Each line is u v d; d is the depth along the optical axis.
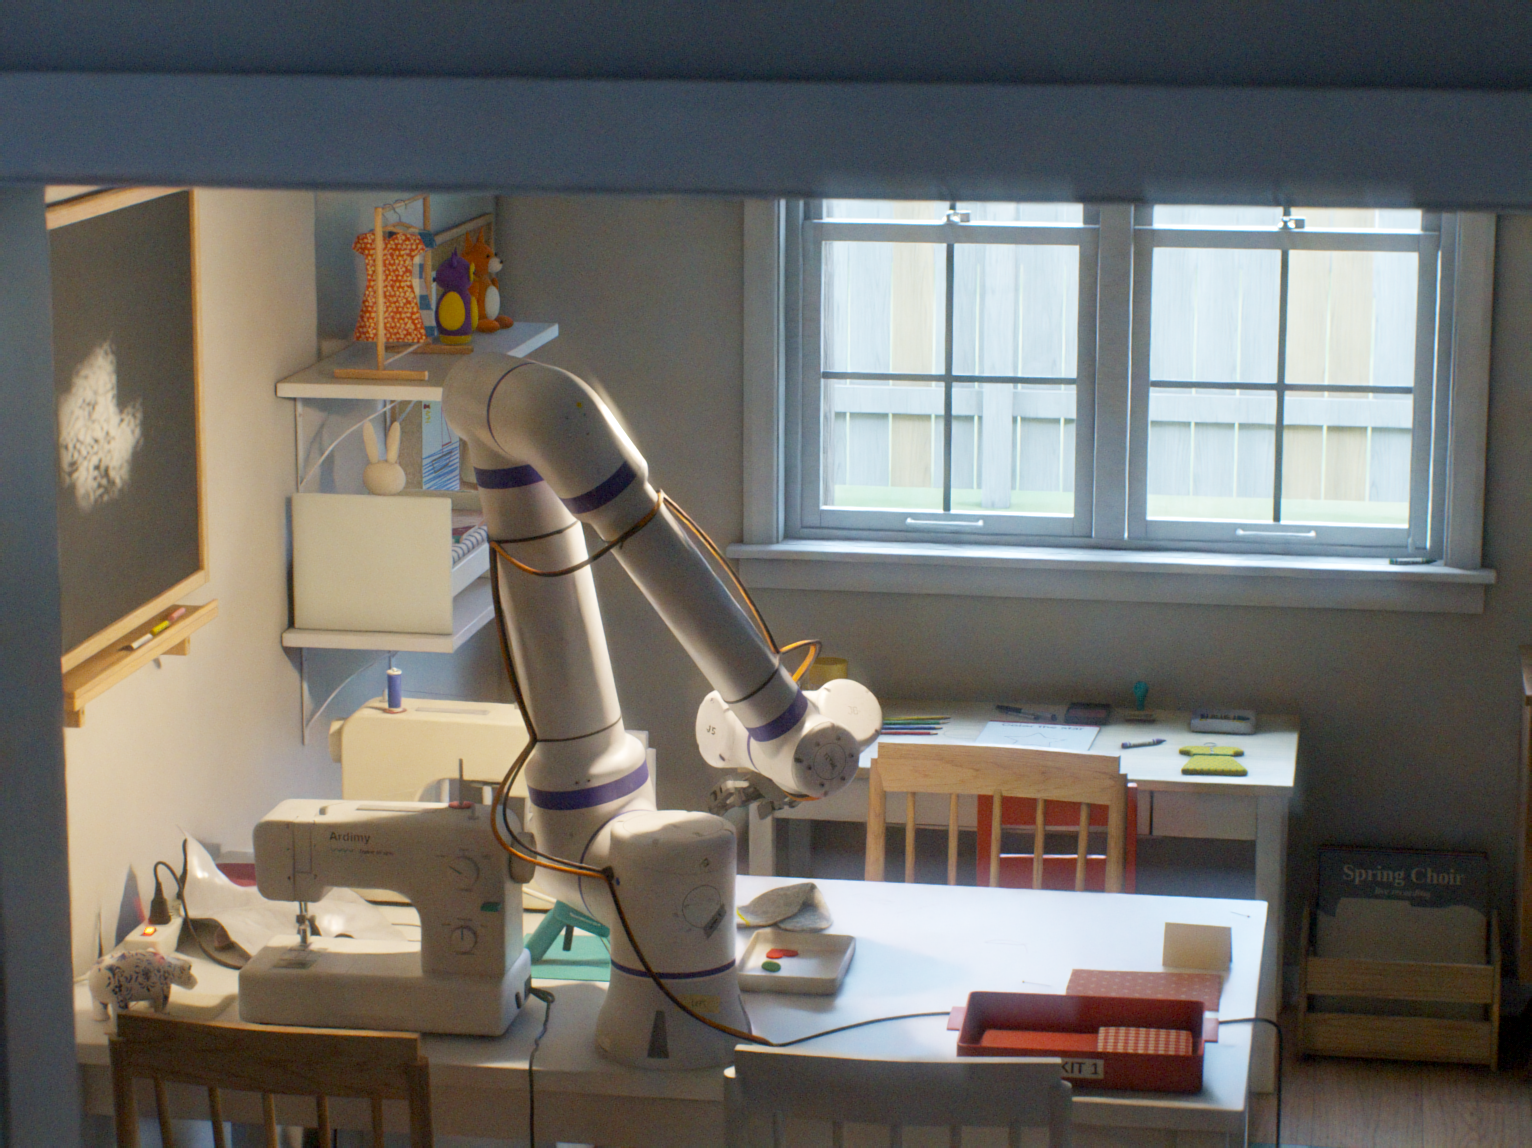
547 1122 4.657
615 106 2.148
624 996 4.626
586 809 4.716
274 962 4.768
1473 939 7.061
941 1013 4.808
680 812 4.699
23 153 2.220
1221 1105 4.477
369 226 6.340
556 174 2.169
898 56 2.132
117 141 2.208
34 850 2.382
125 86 2.195
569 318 7.256
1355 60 2.089
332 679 6.214
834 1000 4.872
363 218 6.301
